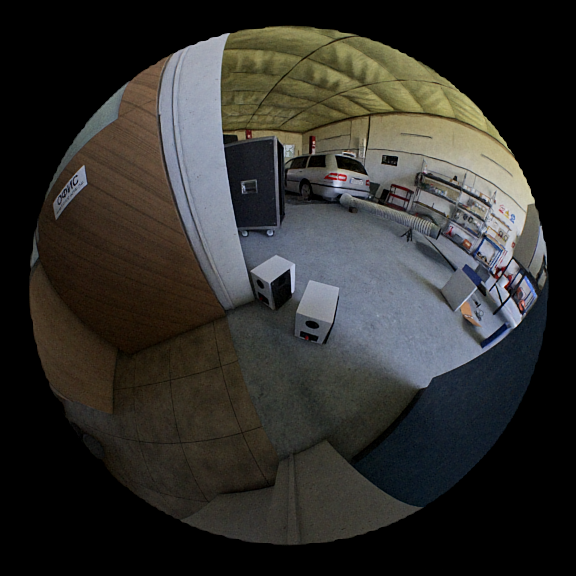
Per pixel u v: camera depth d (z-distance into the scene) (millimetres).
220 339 662
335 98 1881
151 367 475
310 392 484
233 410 413
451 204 2005
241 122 3808
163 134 157
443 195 2007
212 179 353
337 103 2134
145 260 348
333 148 4992
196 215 401
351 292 905
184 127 179
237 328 717
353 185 2611
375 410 386
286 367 571
